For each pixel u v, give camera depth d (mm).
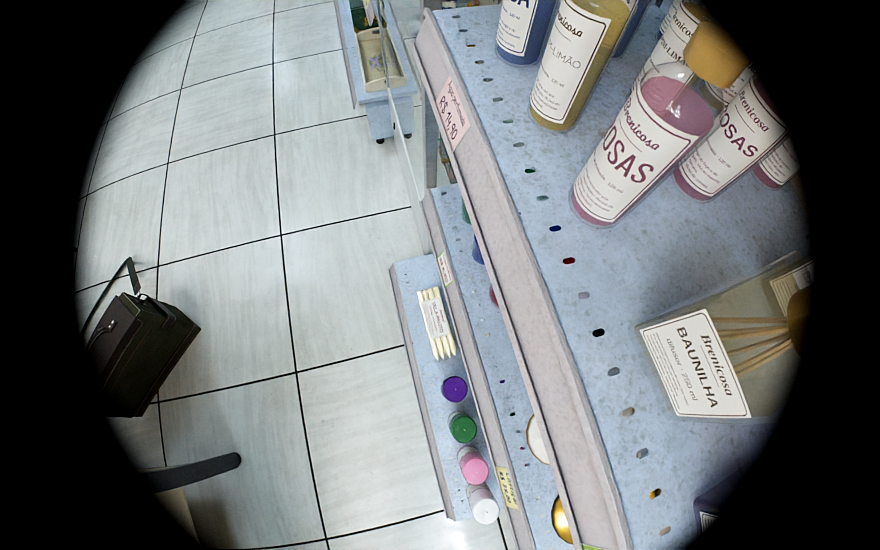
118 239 1130
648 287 209
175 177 1238
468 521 869
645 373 189
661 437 176
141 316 781
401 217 1205
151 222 1162
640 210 230
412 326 843
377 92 1132
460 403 782
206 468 732
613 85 278
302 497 871
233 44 1550
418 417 967
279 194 1222
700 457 171
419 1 343
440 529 858
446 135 284
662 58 215
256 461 898
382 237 1173
